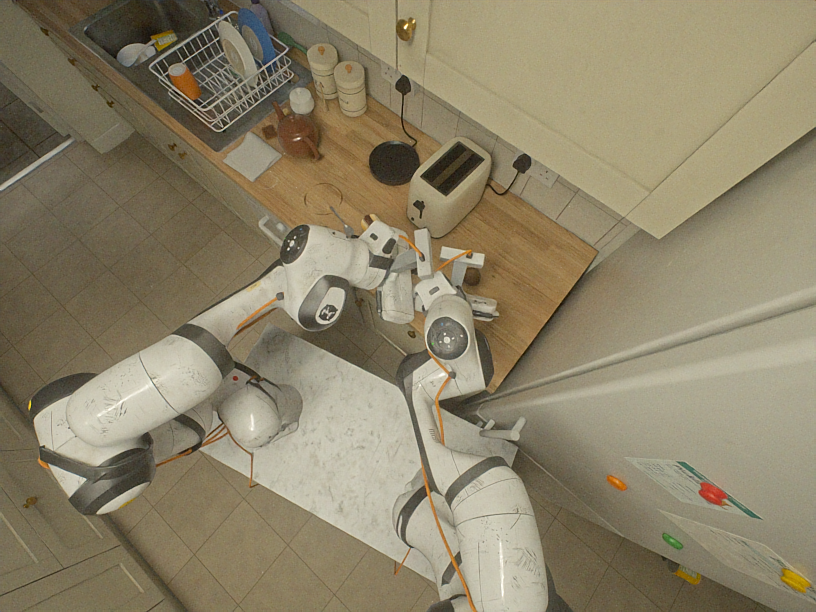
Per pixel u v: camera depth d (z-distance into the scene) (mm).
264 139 1329
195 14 1528
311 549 1698
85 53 1446
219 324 603
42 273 2111
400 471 1133
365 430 1170
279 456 1139
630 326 550
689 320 405
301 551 1694
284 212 1232
